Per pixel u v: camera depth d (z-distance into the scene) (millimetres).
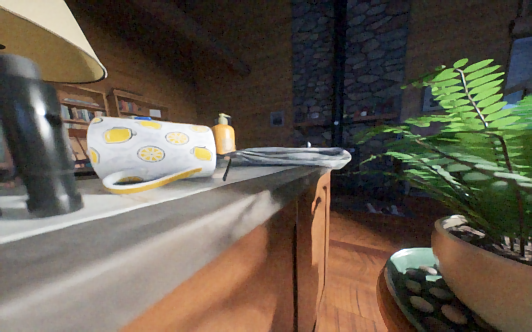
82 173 230
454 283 213
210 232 75
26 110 63
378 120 2244
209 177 190
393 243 991
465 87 168
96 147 113
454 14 1921
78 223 68
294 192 179
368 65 2326
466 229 256
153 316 69
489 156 149
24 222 67
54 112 69
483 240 226
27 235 58
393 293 243
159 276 55
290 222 217
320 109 2690
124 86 2710
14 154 63
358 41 2319
